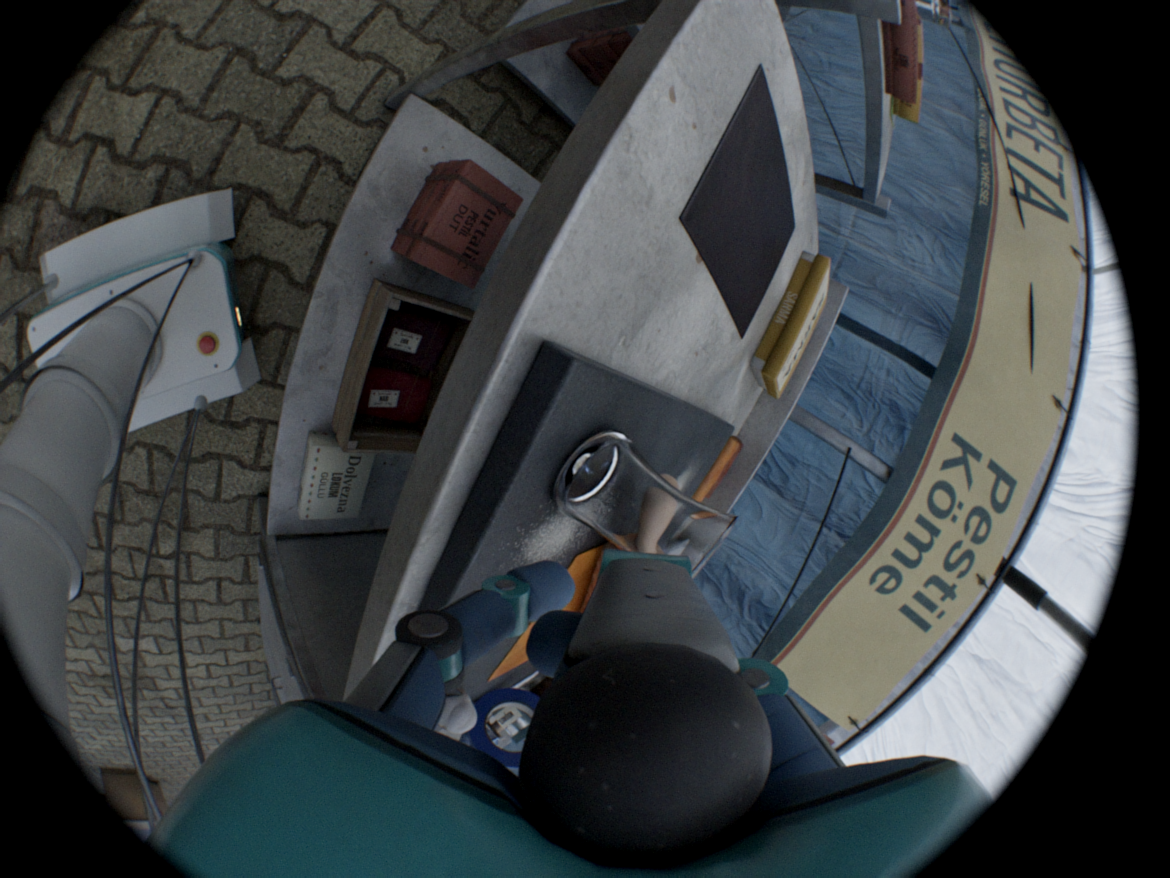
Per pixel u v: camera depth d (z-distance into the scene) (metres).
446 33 0.553
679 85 0.134
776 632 0.675
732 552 0.875
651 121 0.139
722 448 0.489
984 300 0.402
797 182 0.294
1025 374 0.320
